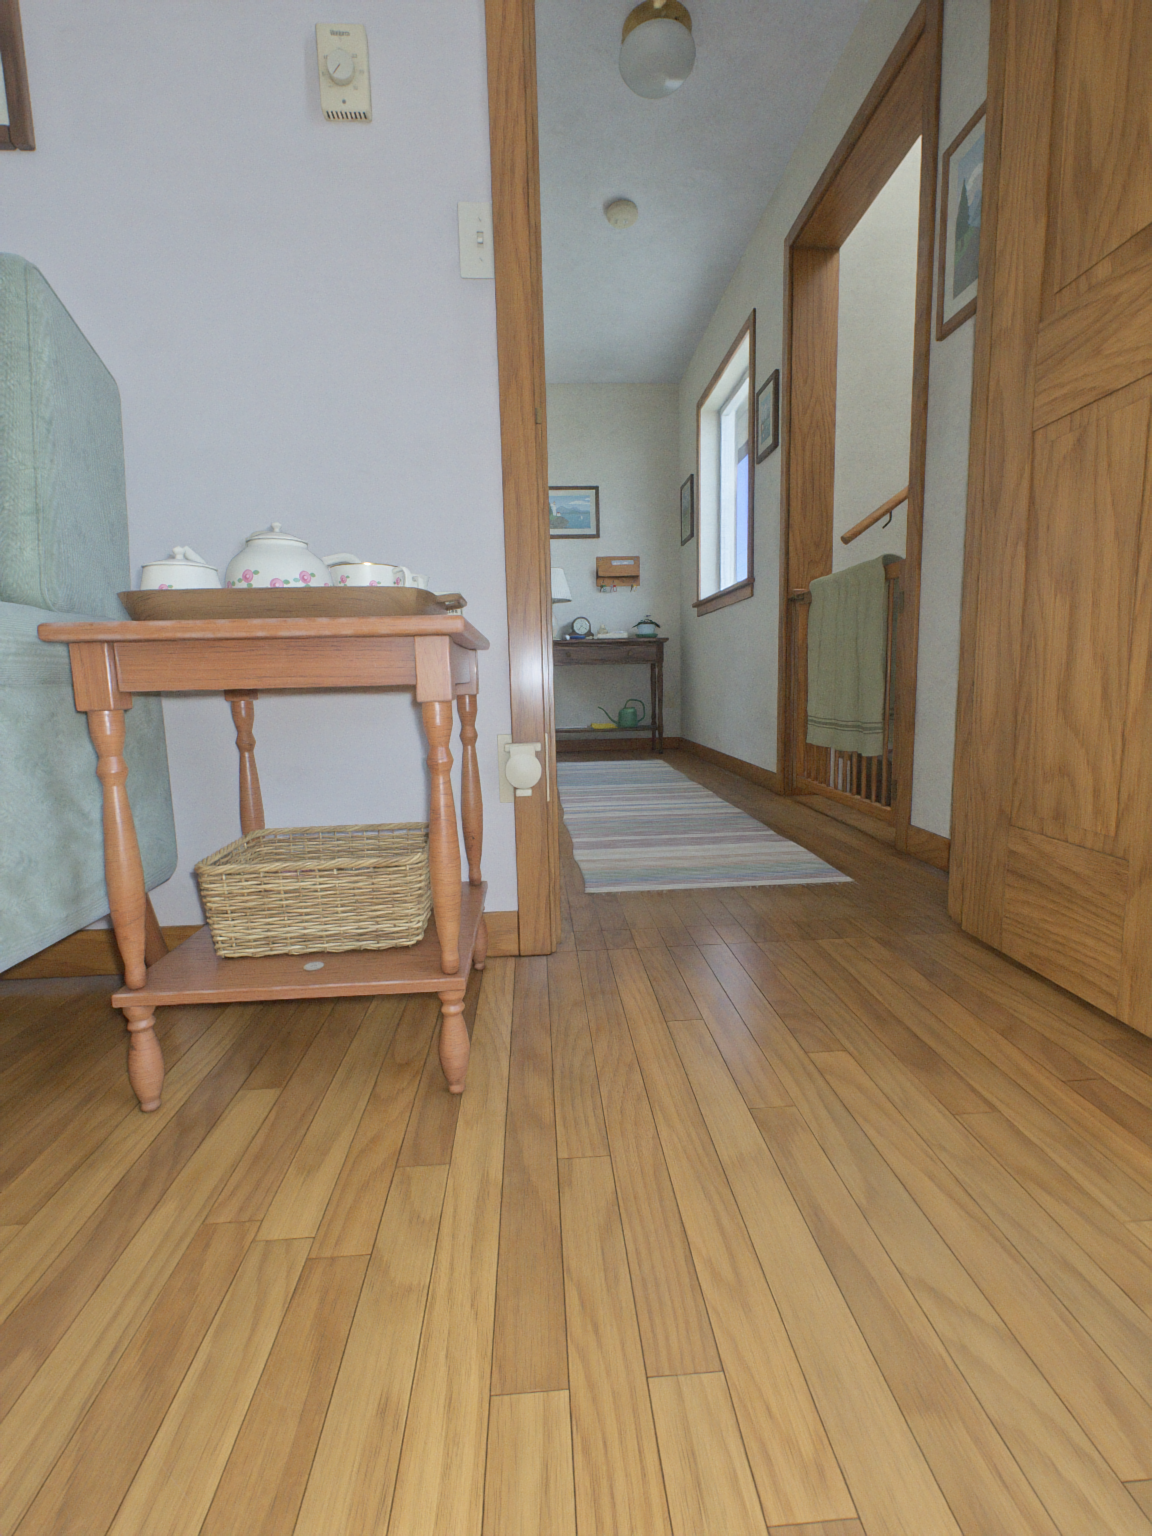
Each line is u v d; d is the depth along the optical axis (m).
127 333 1.118
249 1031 1.028
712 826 2.323
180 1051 0.976
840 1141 0.754
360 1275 0.599
